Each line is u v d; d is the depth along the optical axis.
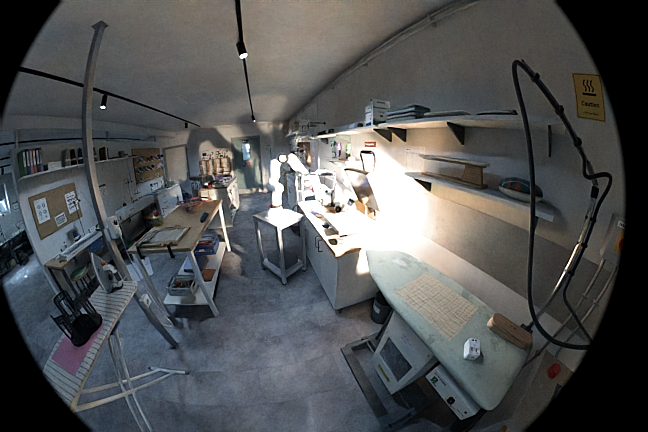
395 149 1.372
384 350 0.805
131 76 0.991
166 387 0.592
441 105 0.847
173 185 4.187
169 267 2.098
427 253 1.121
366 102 1.638
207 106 2.888
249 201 5.388
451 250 0.908
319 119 3.048
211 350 1.052
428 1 0.495
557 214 0.273
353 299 1.499
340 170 2.498
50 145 0.656
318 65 1.718
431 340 0.433
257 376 0.893
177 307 1.439
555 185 0.280
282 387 0.822
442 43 0.655
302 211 2.209
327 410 0.643
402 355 0.631
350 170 1.470
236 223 3.760
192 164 5.428
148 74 1.113
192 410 0.498
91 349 0.212
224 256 2.517
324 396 0.750
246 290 1.851
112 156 2.097
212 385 0.745
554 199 0.289
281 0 0.662
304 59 1.560
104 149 1.732
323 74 1.992
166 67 1.135
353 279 1.408
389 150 1.449
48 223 0.664
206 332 1.224
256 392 0.762
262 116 4.727
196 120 3.890
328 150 2.838
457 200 0.861
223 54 1.237
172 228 1.429
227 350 1.085
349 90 1.904
